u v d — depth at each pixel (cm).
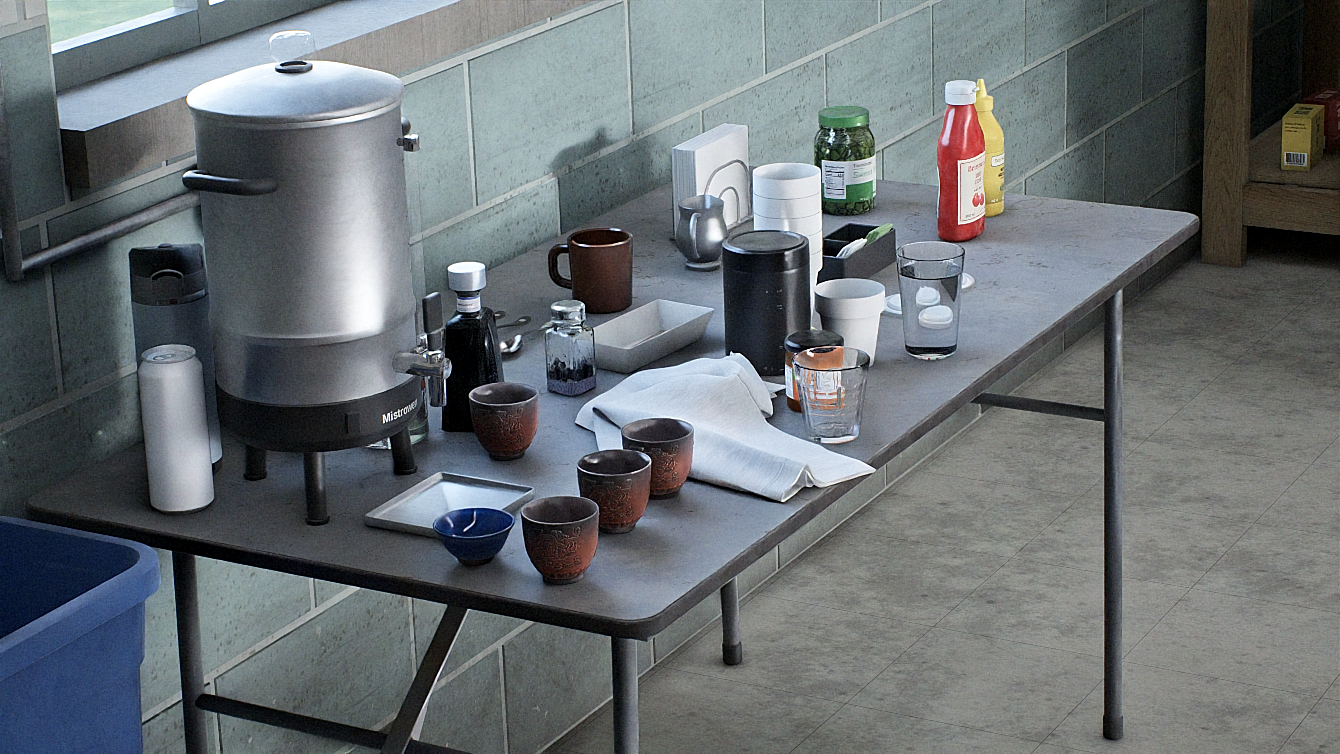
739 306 331.9
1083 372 564.2
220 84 292.0
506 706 404.9
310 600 360.1
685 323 345.7
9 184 299.6
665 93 421.8
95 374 319.0
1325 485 503.2
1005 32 528.5
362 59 349.8
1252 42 652.2
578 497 283.1
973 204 385.9
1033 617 454.2
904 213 400.9
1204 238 627.8
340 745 370.0
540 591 279.4
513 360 346.0
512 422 310.6
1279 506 494.7
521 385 316.1
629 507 290.3
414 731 307.6
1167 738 412.6
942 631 450.3
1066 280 368.9
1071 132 563.4
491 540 283.5
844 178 398.6
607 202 411.3
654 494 300.9
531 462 313.0
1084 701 424.9
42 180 307.6
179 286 302.0
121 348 322.3
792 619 456.6
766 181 348.5
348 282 290.7
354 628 369.4
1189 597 459.5
